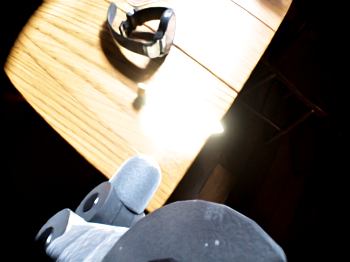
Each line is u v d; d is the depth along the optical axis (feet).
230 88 0.654
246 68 0.704
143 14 0.607
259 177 3.134
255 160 3.229
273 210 2.977
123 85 0.572
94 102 0.535
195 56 0.671
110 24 0.597
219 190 2.921
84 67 0.567
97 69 0.573
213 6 0.804
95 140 0.499
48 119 0.490
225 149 3.184
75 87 0.538
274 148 3.397
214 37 0.727
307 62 2.270
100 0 0.683
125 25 0.572
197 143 0.556
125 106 0.550
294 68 2.145
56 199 2.401
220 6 0.816
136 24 0.628
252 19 0.834
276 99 3.824
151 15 0.623
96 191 0.237
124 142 0.514
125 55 0.611
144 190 0.239
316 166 2.899
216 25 0.757
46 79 0.528
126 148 0.509
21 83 0.506
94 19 0.642
